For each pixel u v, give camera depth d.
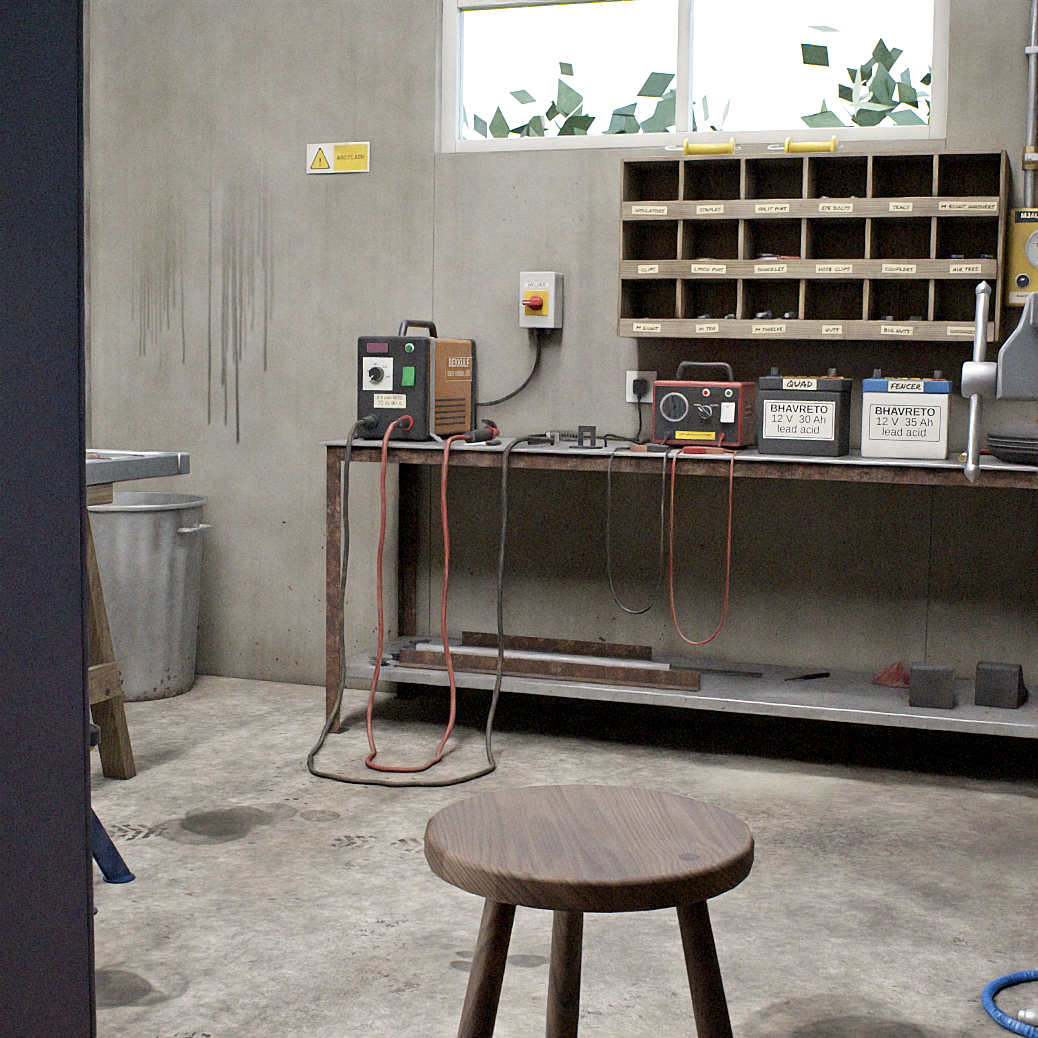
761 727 4.208
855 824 3.321
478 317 4.376
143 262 4.729
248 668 4.730
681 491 4.222
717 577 4.210
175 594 4.417
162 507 4.330
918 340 3.780
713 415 3.879
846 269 3.822
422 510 4.487
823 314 4.035
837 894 2.875
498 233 4.334
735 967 2.517
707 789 3.584
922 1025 2.296
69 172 0.317
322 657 4.640
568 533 4.343
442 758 3.830
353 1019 2.293
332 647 4.054
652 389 4.211
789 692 3.802
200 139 4.625
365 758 3.817
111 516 4.286
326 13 4.451
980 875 2.990
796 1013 2.337
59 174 0.314
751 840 1.391
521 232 4.311
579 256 4.260
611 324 4.247
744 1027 2.286
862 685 3.897
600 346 4.263
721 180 4.093
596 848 1.356
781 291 4.066
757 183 4.045
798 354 4.082
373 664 4.065
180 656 4.463
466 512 4.441
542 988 2.422
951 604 4.005
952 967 2.523
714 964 1.378
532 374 4.306
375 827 3.252
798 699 3.723
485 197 4.337
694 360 4.178
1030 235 3.784
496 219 4.332
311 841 3.148
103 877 2.888
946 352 3.954
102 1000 2.337
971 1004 2.374
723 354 4.150
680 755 3.895
